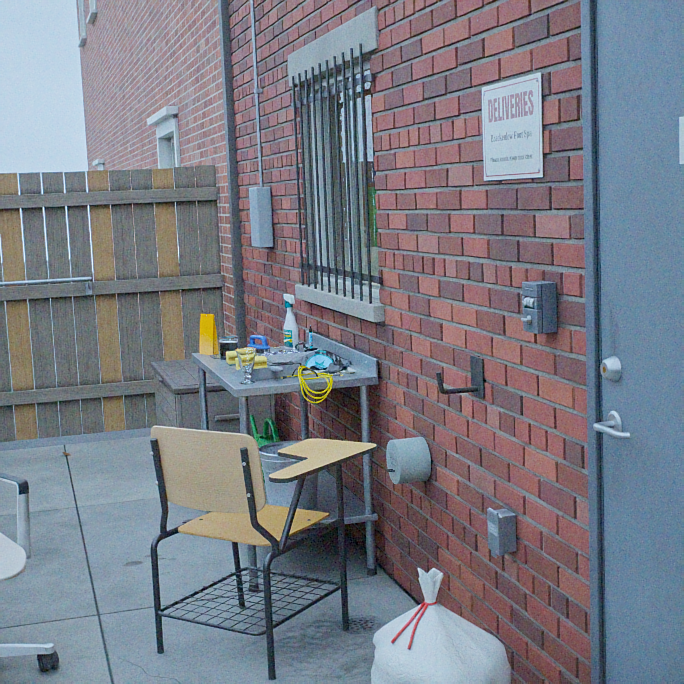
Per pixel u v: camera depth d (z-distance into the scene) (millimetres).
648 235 2575
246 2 6629
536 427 3230
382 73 4334
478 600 3773
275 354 5274
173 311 7739
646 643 2723
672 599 2595
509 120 3234
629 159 2630
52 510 5952
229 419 6177
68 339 7563
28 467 6965
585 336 2905
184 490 3833
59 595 4643
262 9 6203
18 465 7032
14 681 3816
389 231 4398
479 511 3718
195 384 6143
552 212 3048
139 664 3912
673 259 2484
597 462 2871
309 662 3867
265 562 3694
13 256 7406
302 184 5657
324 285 5612
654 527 2647
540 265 3143
